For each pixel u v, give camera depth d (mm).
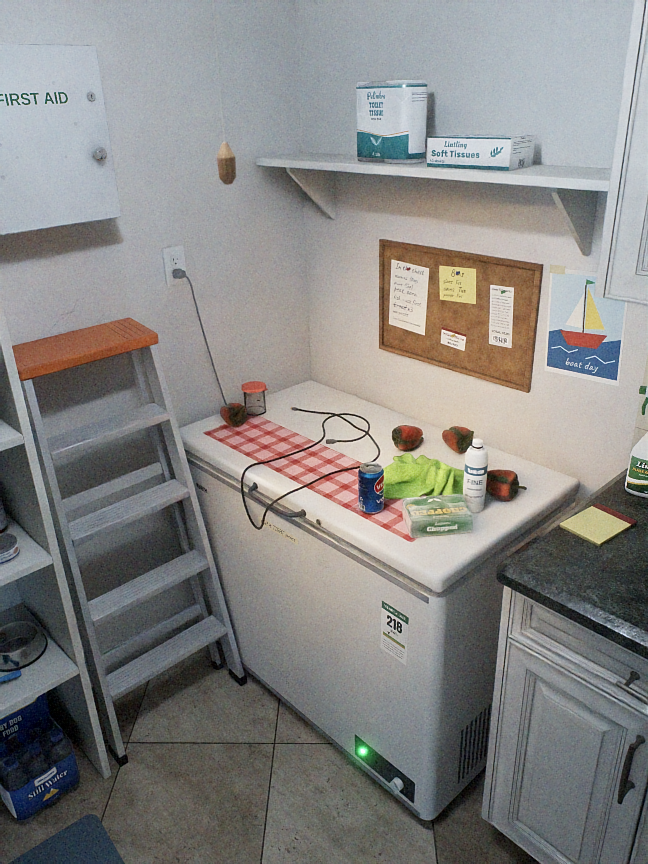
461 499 1719
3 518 1818
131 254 2050
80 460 2135
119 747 2103
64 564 1965
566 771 1550
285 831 1917
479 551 1615
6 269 1824
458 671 1716
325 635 1945
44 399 2000
